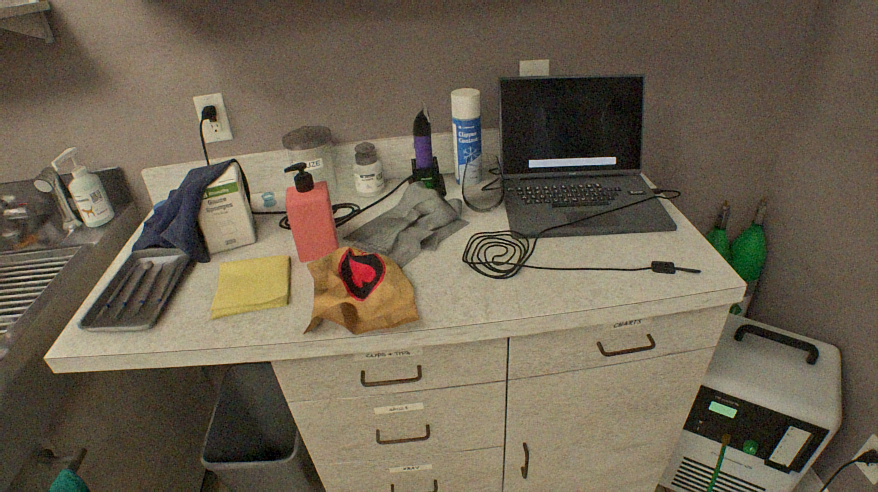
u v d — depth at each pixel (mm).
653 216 949
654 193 1043
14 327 763
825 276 1138
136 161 1118
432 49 1055
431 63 1072
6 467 676
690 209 1350
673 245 889
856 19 954
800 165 1194
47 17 915
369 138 1154
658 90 1149
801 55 1122
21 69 964
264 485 1148
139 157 1113
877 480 996
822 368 1005
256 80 1051
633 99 1043
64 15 918
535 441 984
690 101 1171
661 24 1061
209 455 1124
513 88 1044
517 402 904
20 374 730
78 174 1005
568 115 1060
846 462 1085
